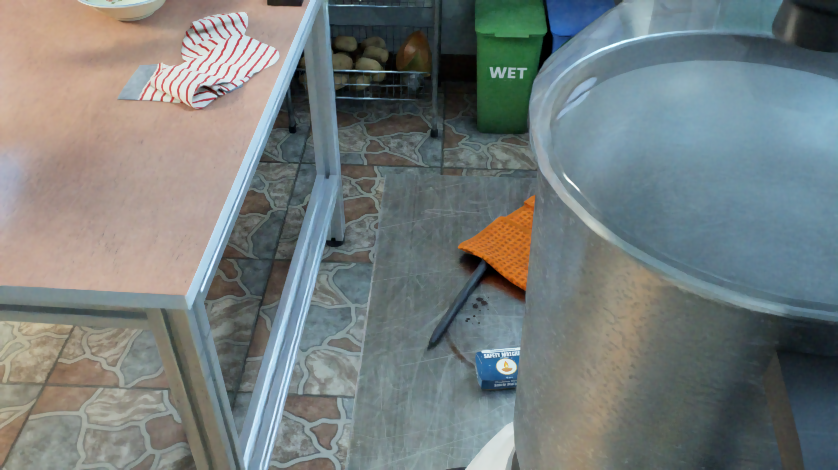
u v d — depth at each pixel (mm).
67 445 1527
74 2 1364
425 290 776
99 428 1557
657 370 222
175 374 939
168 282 847
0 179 984
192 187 972
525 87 2219
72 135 1057
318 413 1584
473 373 698
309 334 1742
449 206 874
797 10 207
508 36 2085
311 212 1709
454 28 2438
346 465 629
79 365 1676
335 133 1771
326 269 1899
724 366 209
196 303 898
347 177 2175
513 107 2268
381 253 816
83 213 934
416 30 2450
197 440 1027
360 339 1731
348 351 1705
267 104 1122
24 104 1116
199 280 871
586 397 253
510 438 431
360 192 2124
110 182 980
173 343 912
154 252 883
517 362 690
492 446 444
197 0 1371
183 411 987
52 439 1538
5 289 848
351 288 1850
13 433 1548
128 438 1539
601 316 228
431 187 900
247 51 1223
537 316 270
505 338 729
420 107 2445
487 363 689
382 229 845
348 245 1963
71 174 992
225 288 1850
